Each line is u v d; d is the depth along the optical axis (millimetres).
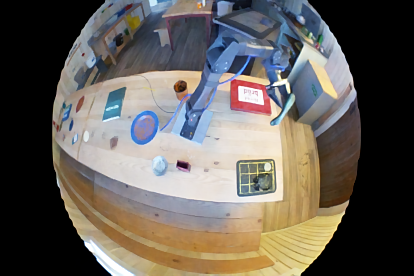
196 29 2408
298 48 1269
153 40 2326
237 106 655
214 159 662
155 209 830
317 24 792
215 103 778
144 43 2316
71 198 499
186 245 735
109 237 468
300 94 1419
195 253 693
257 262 493
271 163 642
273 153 664
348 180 553
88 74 1484
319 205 1079
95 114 787
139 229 764
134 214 810
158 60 2018
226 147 683
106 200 820
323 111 1176
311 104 1177
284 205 1185
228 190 606
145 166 649
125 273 233
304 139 1463
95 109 806
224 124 729
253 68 1282
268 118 741
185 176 633
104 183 875
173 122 738
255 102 665
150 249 570
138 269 325
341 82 728
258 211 815
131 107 789
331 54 785
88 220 478
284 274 263
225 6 2421
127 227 755
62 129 763
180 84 759
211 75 422
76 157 649
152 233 758
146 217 803
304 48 1020
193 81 844
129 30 2190
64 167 869
